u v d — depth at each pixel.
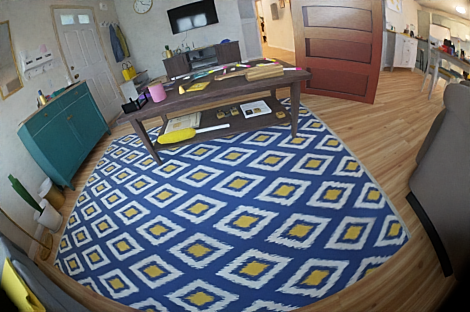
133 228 0.632
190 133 0.940
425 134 0.611
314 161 0.799
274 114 1.019
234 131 0.948
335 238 0.441
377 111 1.017
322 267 0.365
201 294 0.365
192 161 1.004
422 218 0.261
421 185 0.308
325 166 0.750
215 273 0.439
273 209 0.635
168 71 2.733
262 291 0.352
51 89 0.927
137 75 2.536
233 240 0.551
